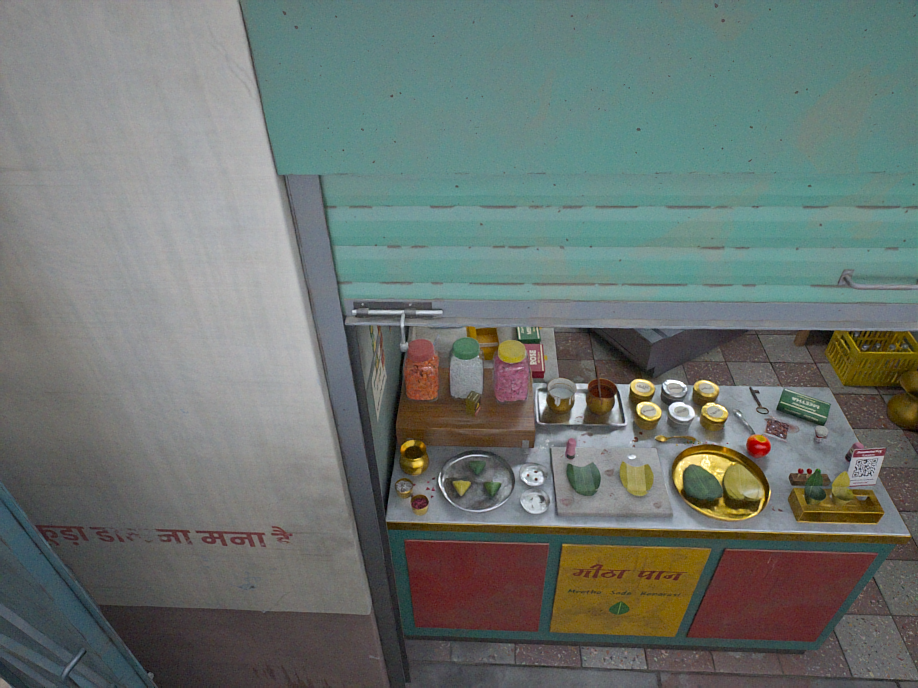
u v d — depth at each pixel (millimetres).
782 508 1999
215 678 2234
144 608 1929
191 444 1425
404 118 931
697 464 2135
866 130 908
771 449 2175
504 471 2135
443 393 2292
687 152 942
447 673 2476
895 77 861
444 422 2187
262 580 1789
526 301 1183
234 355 1246
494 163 968
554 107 910
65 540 1709
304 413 1341
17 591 1334
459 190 1052
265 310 1170
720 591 2176
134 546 1710
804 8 814
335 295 1183
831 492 1969
